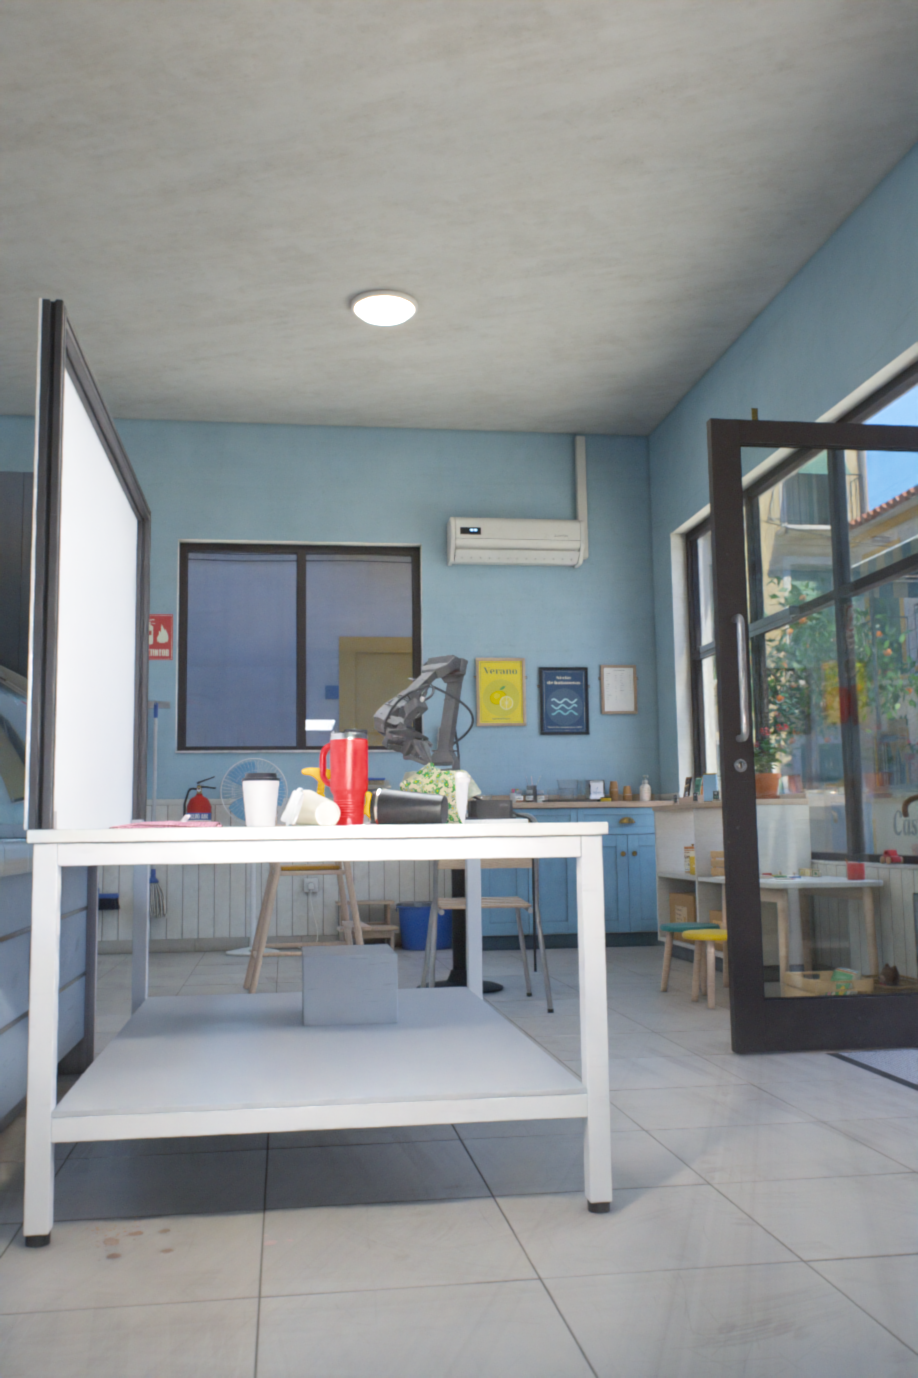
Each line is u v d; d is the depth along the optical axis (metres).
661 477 8.054
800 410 5.881
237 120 4.595
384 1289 1.921
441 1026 3.052
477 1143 2.806
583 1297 1.872
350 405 7.674
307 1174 2.571
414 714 3.027
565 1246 2.104
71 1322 1.804
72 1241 2.167
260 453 7.957
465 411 7.813
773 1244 2.098
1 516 3.901
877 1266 1.990
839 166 4.974
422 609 7.983
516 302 6.212
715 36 4.146
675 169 4.979
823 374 5.631
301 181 5.031
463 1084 2.348
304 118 4.588
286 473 7.966
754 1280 1.933
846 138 4.772
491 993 5.396
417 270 5.843
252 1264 2.037
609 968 6.303
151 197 5.140
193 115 4.559
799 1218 2.236
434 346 6.760
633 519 8.263
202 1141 2.860
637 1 3.965
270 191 5.106
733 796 3.941
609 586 8.182
